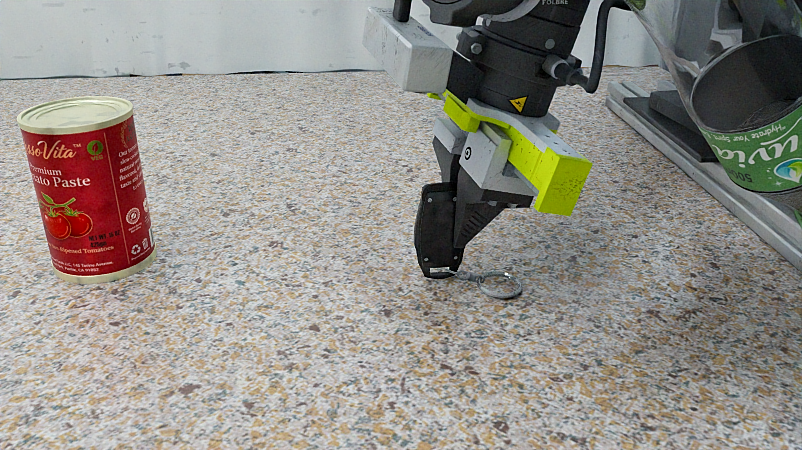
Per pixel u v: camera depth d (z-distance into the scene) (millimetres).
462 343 431
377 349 425
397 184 654
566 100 902
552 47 411
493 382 398
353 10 1013
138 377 401
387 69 402
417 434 360
